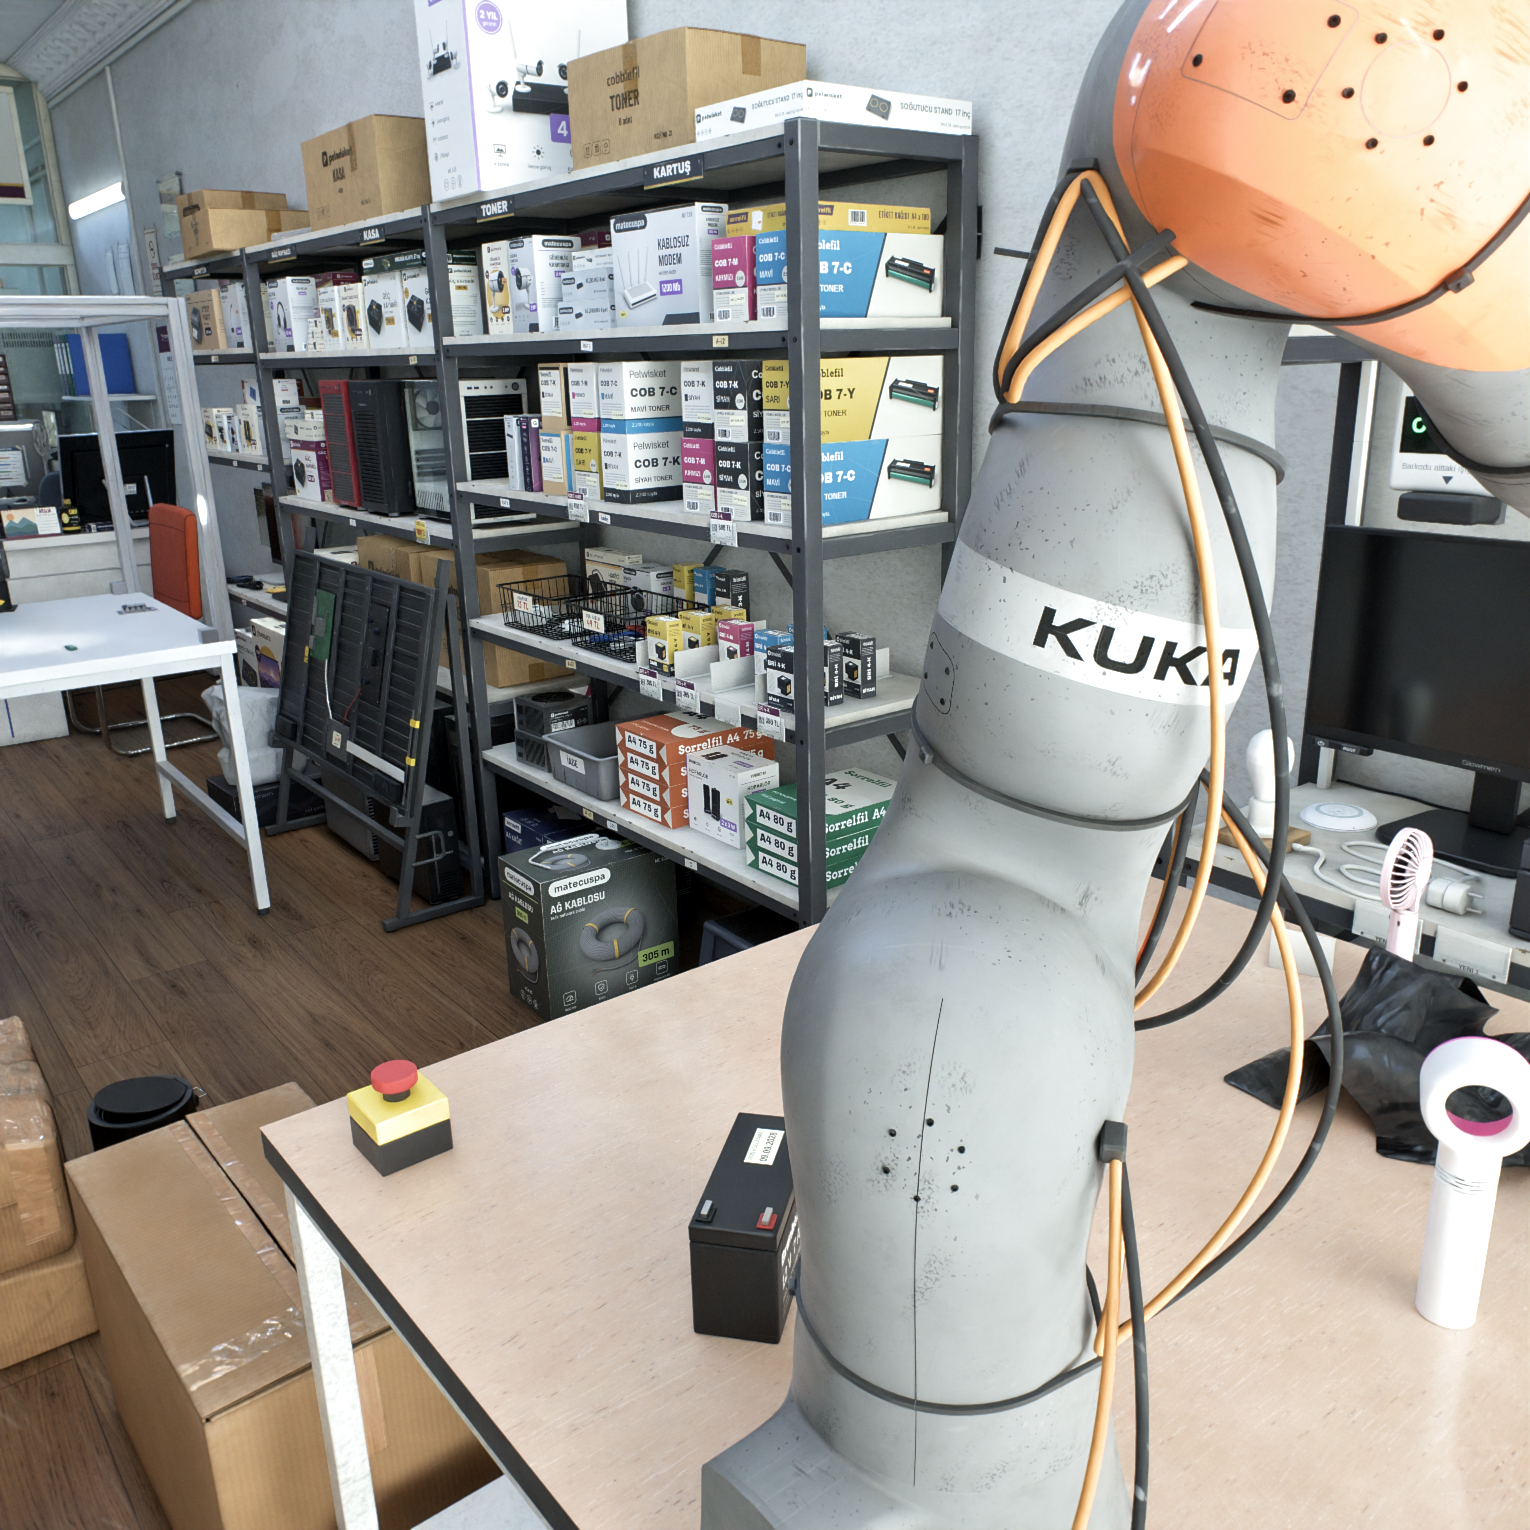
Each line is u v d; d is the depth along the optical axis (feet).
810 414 7.307
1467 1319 3.122
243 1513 4.625
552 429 9.712
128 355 23.400
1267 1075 4.153
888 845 2.158
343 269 15.320
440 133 9.802
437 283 10.481
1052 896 2.058
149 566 20.074
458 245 12.646
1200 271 1.592
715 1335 3.158
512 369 12.646
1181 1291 2.054
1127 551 1.654
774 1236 3.035
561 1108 4.136
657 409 8.996
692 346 7.998
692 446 8.361
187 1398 4.589
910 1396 2.023
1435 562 5.594
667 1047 4.484
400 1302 3.303
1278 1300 3.236
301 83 15.177
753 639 8.910
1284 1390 2.959
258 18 15.780
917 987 1.871
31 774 16.225
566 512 9.616
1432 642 5.674
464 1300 3.304
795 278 7.101
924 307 7.883
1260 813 5.755
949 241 7.777
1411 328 1.505
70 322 12.735
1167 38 1.455
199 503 10.770
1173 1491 2.706
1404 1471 2.740
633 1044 4.509
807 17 8.591
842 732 8.016
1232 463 1.710
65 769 16.393
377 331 11.889
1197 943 5.160
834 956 1.983
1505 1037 4.312
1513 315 1.475
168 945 11.353
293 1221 4.121
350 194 11.717
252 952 11.178
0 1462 6.028
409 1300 3.309
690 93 7.978
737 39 8.113
